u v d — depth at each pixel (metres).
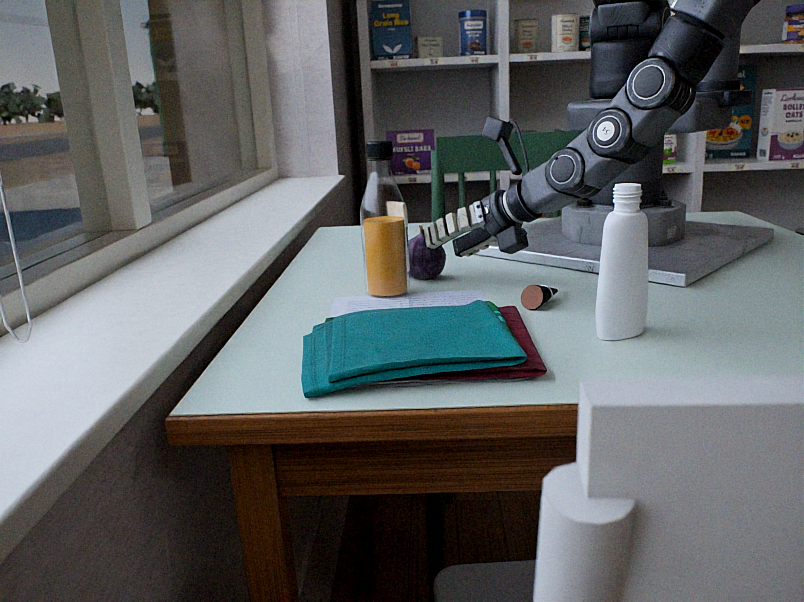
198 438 0.493
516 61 1.944
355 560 1.462
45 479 0.363
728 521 0.185
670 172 2.025
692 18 0.576
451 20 2.195
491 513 1.605
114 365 0.517
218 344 0.733
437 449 0.535
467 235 0.806
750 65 2.070
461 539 1.515
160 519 0.560
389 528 1.567
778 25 2.170
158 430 0.565
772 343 0.569
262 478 0.538
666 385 0.188
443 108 2.279
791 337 0.580
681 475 0.182
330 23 1.719
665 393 0.183
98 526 0.456
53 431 0.412
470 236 0.802
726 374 0.513
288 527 0.582
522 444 0.532
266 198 1.403
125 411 0.462
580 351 0.573
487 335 0.570
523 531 1.532
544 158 1.411
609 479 0.184
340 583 1.393
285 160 1.767
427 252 0.802
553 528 0.185
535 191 0.691
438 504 1.151
